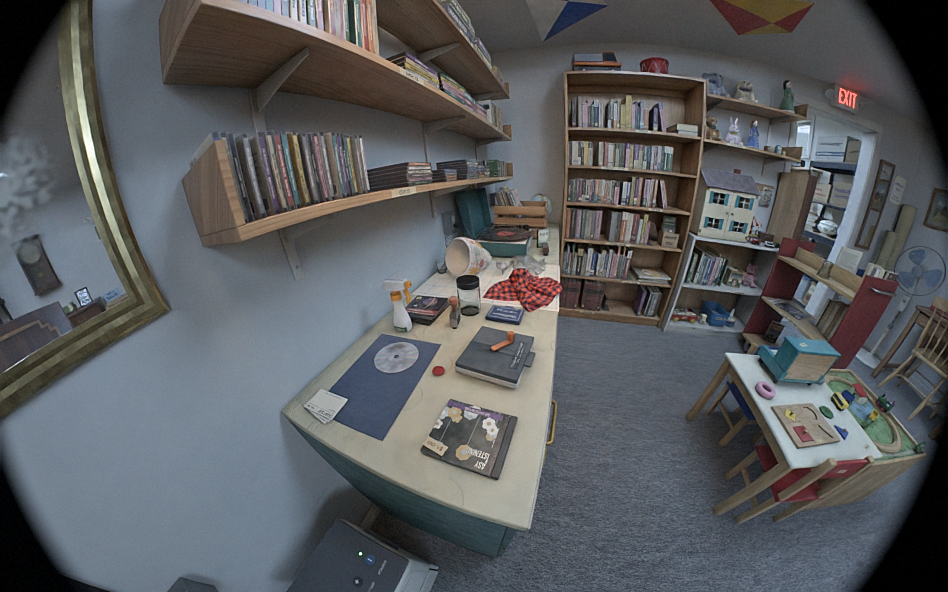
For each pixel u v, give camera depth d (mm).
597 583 478
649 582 425
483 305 810
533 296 802
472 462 339
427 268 1071
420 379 529
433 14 485
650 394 1204
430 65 829
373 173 581
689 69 1008
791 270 961
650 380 1297
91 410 117
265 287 415
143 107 145
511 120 1703
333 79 358
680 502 645
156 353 221
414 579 376
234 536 277
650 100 1237
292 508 437
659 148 1213
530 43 1298
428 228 1038
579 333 1832
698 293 1716
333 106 481
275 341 443
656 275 1646
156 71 139
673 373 1303
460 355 546
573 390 1342
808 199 790
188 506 215
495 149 1865
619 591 432
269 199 280
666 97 1176
